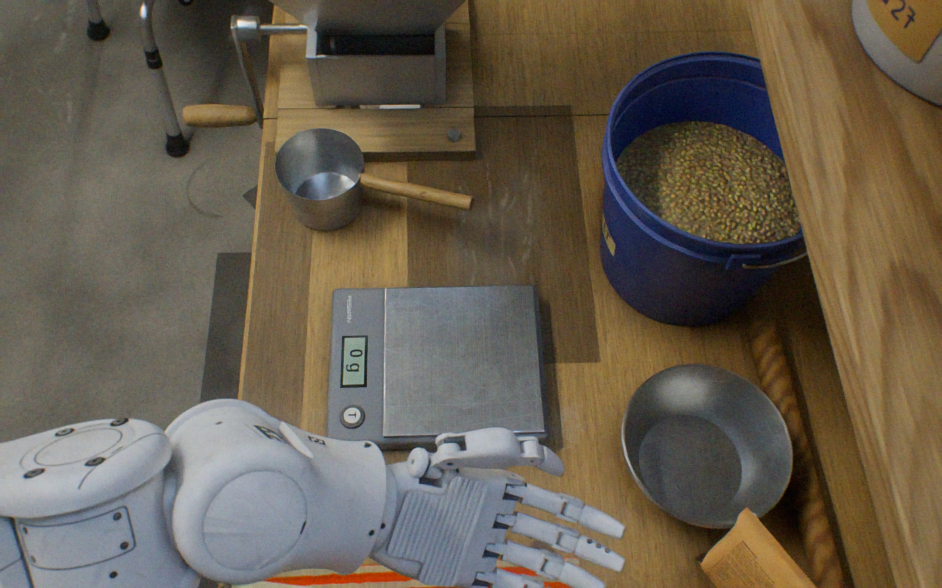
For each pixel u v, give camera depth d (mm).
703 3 1161
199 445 481
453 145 1018
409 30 976
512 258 969
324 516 480
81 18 2305
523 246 976
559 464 564
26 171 2074
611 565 580
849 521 841
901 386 414
